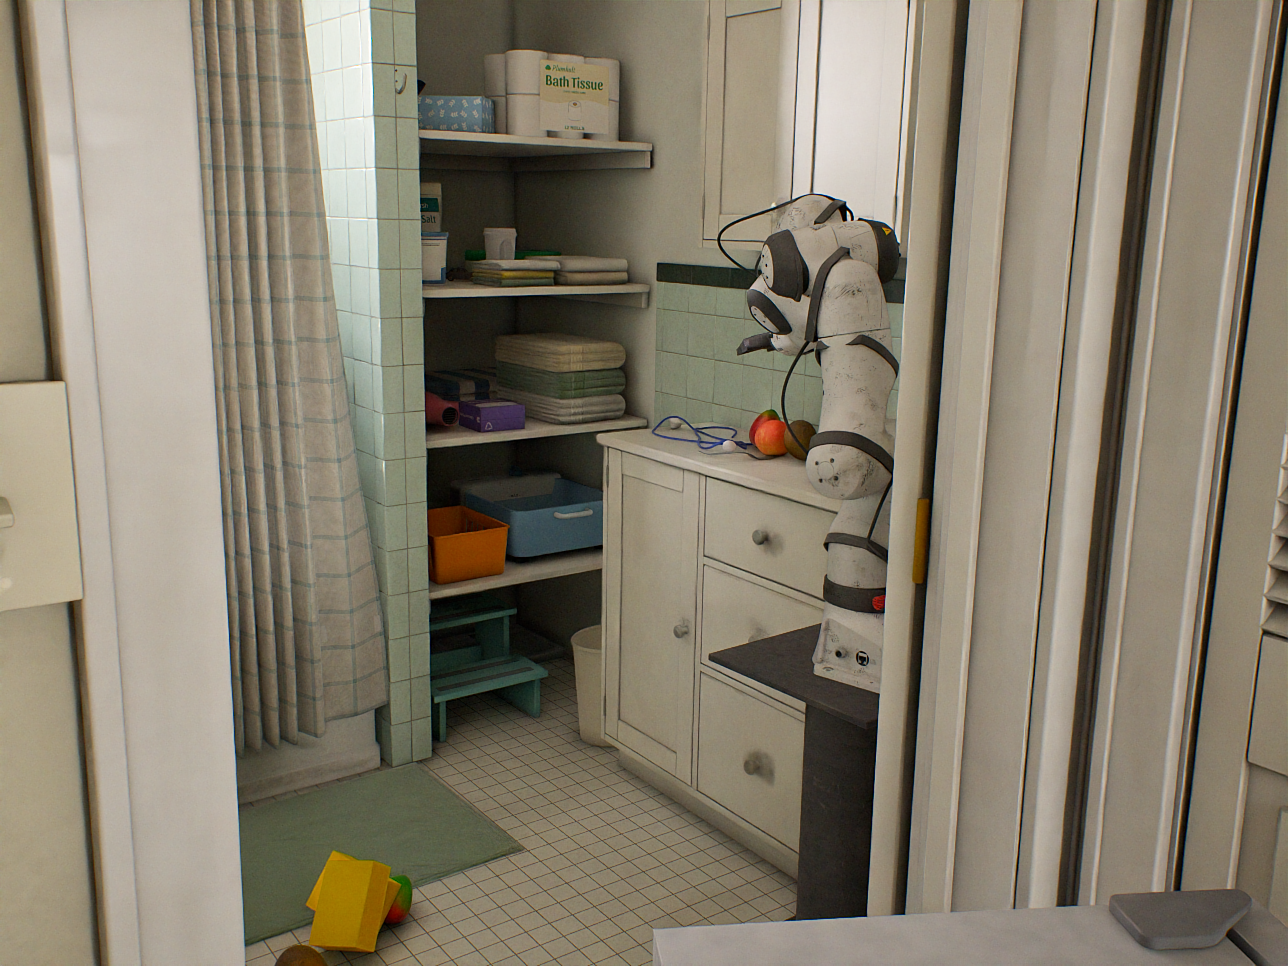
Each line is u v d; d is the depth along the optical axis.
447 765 3.041
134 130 0.620
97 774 0.665
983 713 1.244
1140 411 1.115
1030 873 1.226
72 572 0.635
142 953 0.703
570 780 2.972
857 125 2.376
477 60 3.632
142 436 0.649
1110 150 1.082
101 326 0.628
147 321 0.640
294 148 2.629
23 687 0.658
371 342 2.844
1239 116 1.020
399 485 2.893
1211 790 1.131
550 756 3.100
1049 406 1.139
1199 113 1.047
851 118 2.387
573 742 3.184
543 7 3.530
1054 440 1.147
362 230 2.813
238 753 2.728
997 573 1.209
